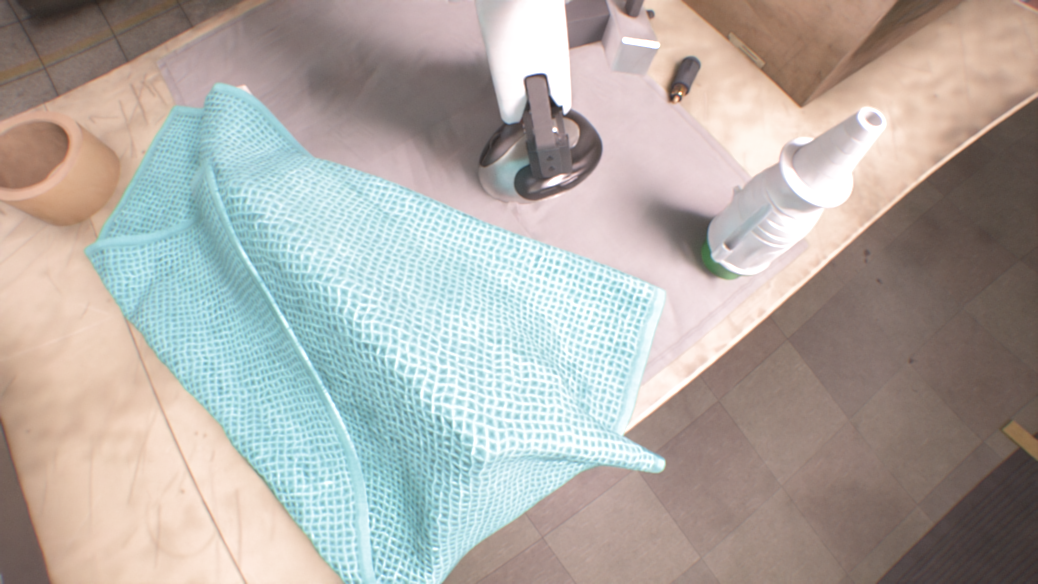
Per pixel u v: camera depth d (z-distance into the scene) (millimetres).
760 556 1132
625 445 298
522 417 268
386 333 266
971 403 1241
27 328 374
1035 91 445
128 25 1719
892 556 1122
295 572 318
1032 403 1241
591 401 341
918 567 1111
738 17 436
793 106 439
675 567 1131
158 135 429
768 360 1289
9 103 1601
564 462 318
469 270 341
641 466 305
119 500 331
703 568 1128
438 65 451
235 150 335
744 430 1232
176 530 325
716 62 455
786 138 427
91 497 332
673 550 1144
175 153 424
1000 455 1197
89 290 385
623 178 410
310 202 311
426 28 467
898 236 1406
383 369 265
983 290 1348
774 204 279
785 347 1299
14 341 371
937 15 464
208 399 337
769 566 1123
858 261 1379
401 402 267
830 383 1265
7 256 396
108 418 351
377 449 313
